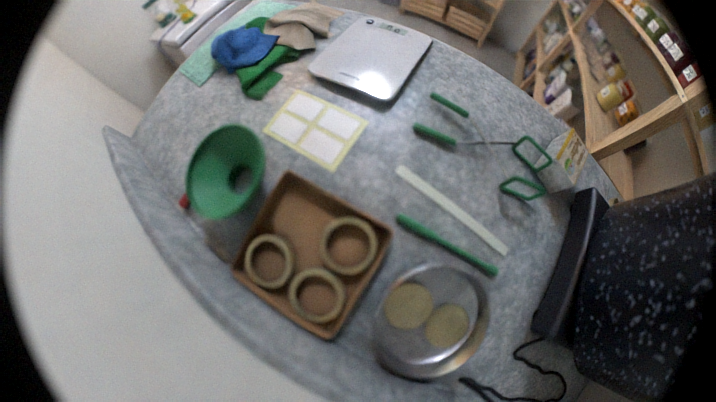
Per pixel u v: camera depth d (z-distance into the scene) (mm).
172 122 330
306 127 308
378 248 271
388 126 307
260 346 160
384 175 292
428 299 251
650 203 88
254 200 291
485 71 330
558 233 267
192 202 222
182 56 635
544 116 311
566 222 270
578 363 127
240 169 294
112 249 113
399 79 304
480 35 1336
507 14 1127
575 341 142
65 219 63
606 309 108
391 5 1598
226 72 347
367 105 315
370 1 1620
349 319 257
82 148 137
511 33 1282
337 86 324
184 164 308
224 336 154
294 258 263
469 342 226
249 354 155
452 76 326
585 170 287
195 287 171
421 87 321
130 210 186
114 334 57
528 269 259
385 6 1593
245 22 382
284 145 306
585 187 280
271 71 337
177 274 174
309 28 343
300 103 317
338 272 266
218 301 175
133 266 127
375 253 253
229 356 135
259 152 246
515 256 264
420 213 281
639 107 224
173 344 100
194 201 227
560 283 214
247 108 323
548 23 843
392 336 248
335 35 353
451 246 261
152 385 54
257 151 250
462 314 245
